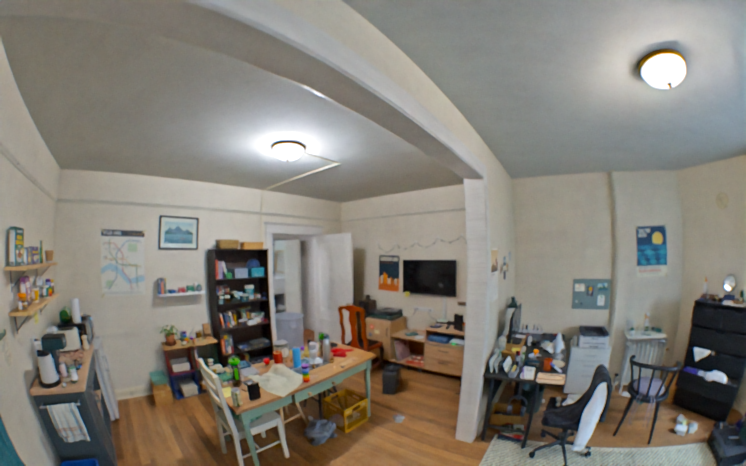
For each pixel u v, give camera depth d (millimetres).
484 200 1969
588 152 2005
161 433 1624
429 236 4036
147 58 747
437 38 941
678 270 1846
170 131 1541
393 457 1850
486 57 1033
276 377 1907
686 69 523
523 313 3162
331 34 693
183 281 2812
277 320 4011
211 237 3148
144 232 2401
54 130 845
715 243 1318
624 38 597
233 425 1460
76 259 1671
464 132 1677
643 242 2180
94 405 992
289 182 3461
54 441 498
